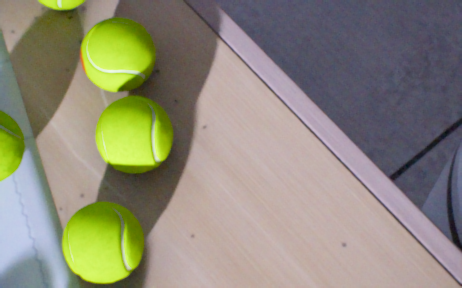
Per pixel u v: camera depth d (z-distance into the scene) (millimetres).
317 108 927
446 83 1848
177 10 965
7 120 854
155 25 958
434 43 1881
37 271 857
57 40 949
